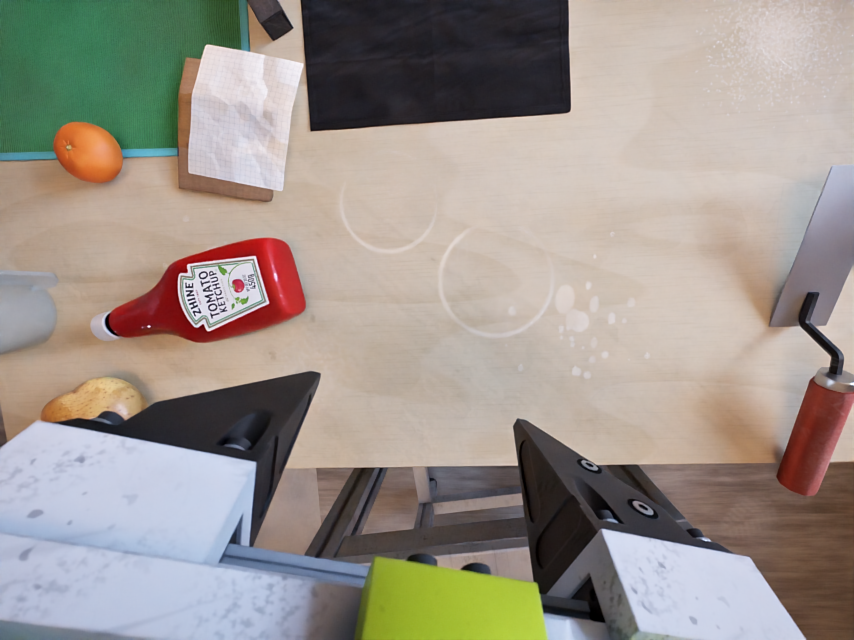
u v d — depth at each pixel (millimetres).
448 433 382
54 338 402
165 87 362
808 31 321
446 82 345
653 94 335
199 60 353
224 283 331
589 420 371
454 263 363
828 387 307
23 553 55
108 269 389
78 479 67
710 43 327
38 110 373
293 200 368
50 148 376
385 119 352
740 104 331
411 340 374
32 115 374
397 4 341
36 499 62
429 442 385
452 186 356
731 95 331
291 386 125
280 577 62
